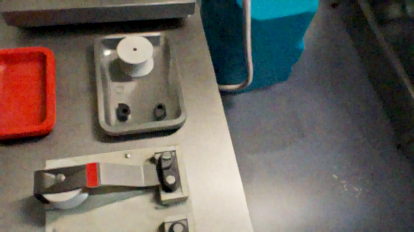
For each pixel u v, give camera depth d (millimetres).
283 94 1873
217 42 1579
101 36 765
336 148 1760
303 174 1675
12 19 735
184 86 767
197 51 816
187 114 737
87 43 790
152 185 629
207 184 672
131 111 722
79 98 725
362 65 2031
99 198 631
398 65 1743
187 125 725
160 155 634
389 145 1804
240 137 1726
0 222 599
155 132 709
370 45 2110
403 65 2067
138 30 824
